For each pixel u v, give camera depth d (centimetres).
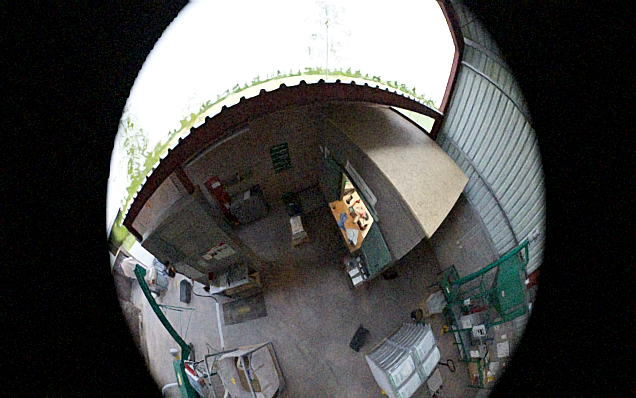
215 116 68.1
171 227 86.4
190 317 174.6
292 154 339.3
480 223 145.2
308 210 400.9
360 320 247.5
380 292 281.1
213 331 183.7
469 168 169.2
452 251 247.0
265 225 377.0
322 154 332.1
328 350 210.8
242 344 190.7
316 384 162.7
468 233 187.6
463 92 106.8
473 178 162.7
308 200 422.3
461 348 121.4
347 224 274.3
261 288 277.5
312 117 287.7
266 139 272.1
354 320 248.2
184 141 59.9
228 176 275.2
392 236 152.1
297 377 169.5
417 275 295.8
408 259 324.3
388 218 152.8
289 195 417.5
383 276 301.5
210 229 137.8
